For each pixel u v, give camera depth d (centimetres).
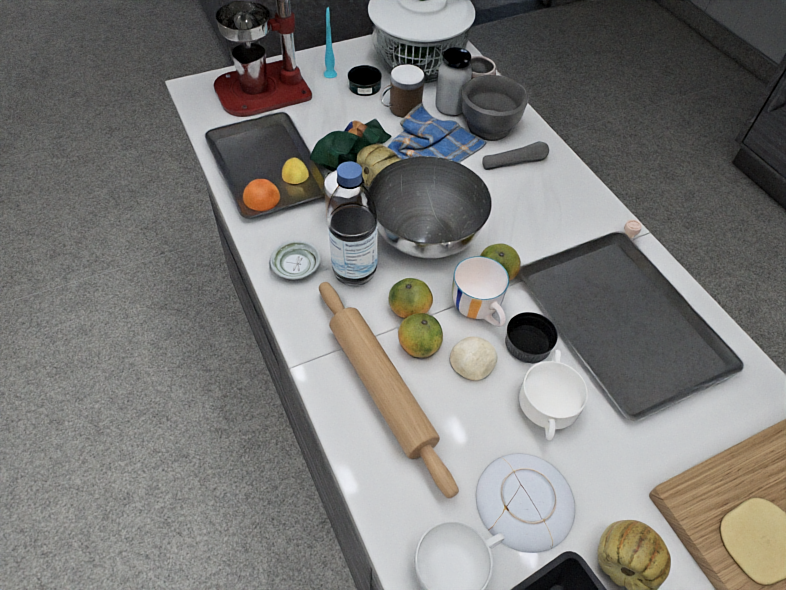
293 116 154.5
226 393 203.0
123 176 260.2
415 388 111.0
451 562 93.2
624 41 335.0
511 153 144.5
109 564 171.2
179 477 186.1
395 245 121.4
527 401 103.5
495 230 134.3
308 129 151.8
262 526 178.6
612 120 294.6
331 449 103.7
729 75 319.8
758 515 96.2
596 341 118.3
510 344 114.0
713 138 289.4
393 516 97.6
